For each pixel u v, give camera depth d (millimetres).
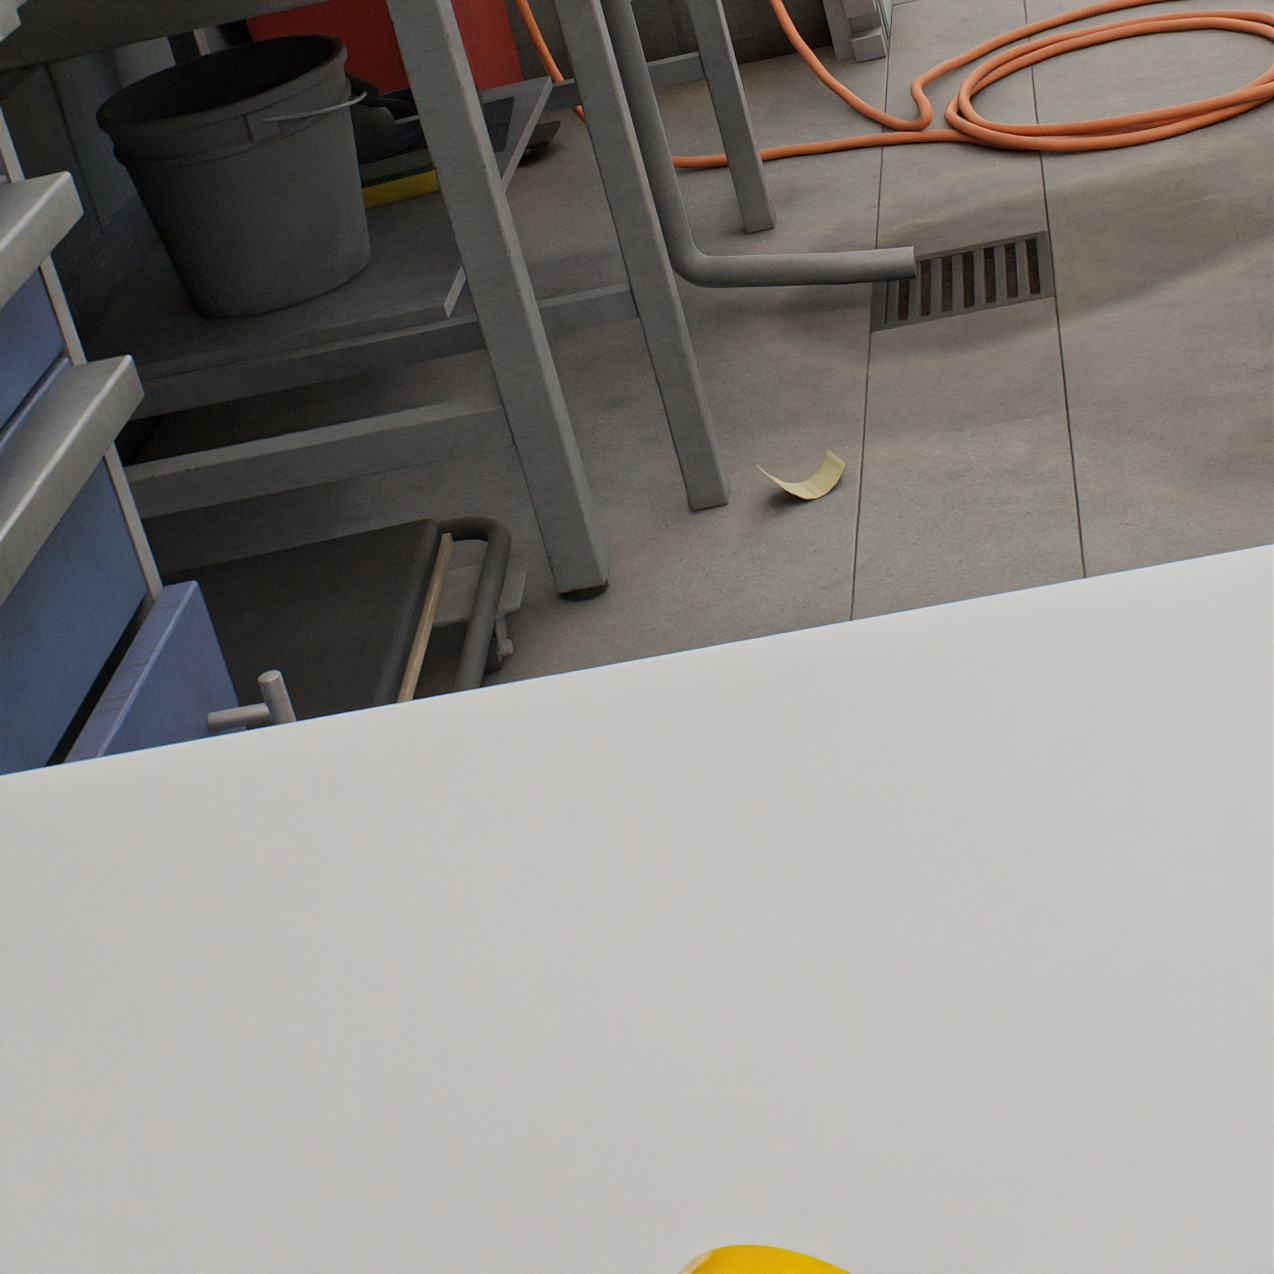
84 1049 613
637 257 2543
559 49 4081
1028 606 701
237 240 2670
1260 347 2663
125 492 1433
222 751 733
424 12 2330
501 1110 555
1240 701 633
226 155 2628
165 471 2492
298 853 672
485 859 648
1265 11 3688
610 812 655
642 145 3051
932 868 599
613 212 2531
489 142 2401
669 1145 532
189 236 2682
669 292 2552
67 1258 544
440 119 2358
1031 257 3068
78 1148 578
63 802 727
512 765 688
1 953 661
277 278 2691
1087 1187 492
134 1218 551
